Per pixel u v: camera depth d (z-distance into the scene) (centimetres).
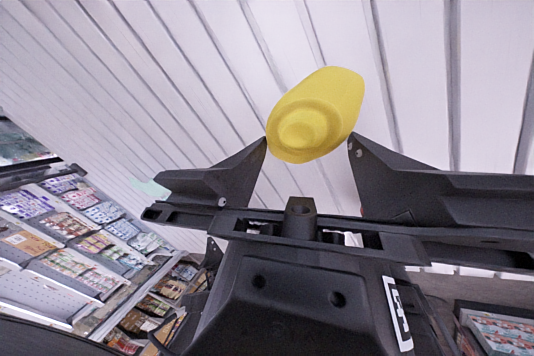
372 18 15.6
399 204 6.1
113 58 25.9
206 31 19.9
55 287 141.0
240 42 19.3
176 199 7.6
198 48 21.1
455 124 18.2
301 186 31.8
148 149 38.1
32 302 149.8
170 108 28.6
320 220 5.2
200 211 7.8
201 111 27.0
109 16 22.1
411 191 5.4
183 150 34.4
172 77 24.8
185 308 22.8
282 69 19.7
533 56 14.1
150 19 20.8
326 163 25.7
